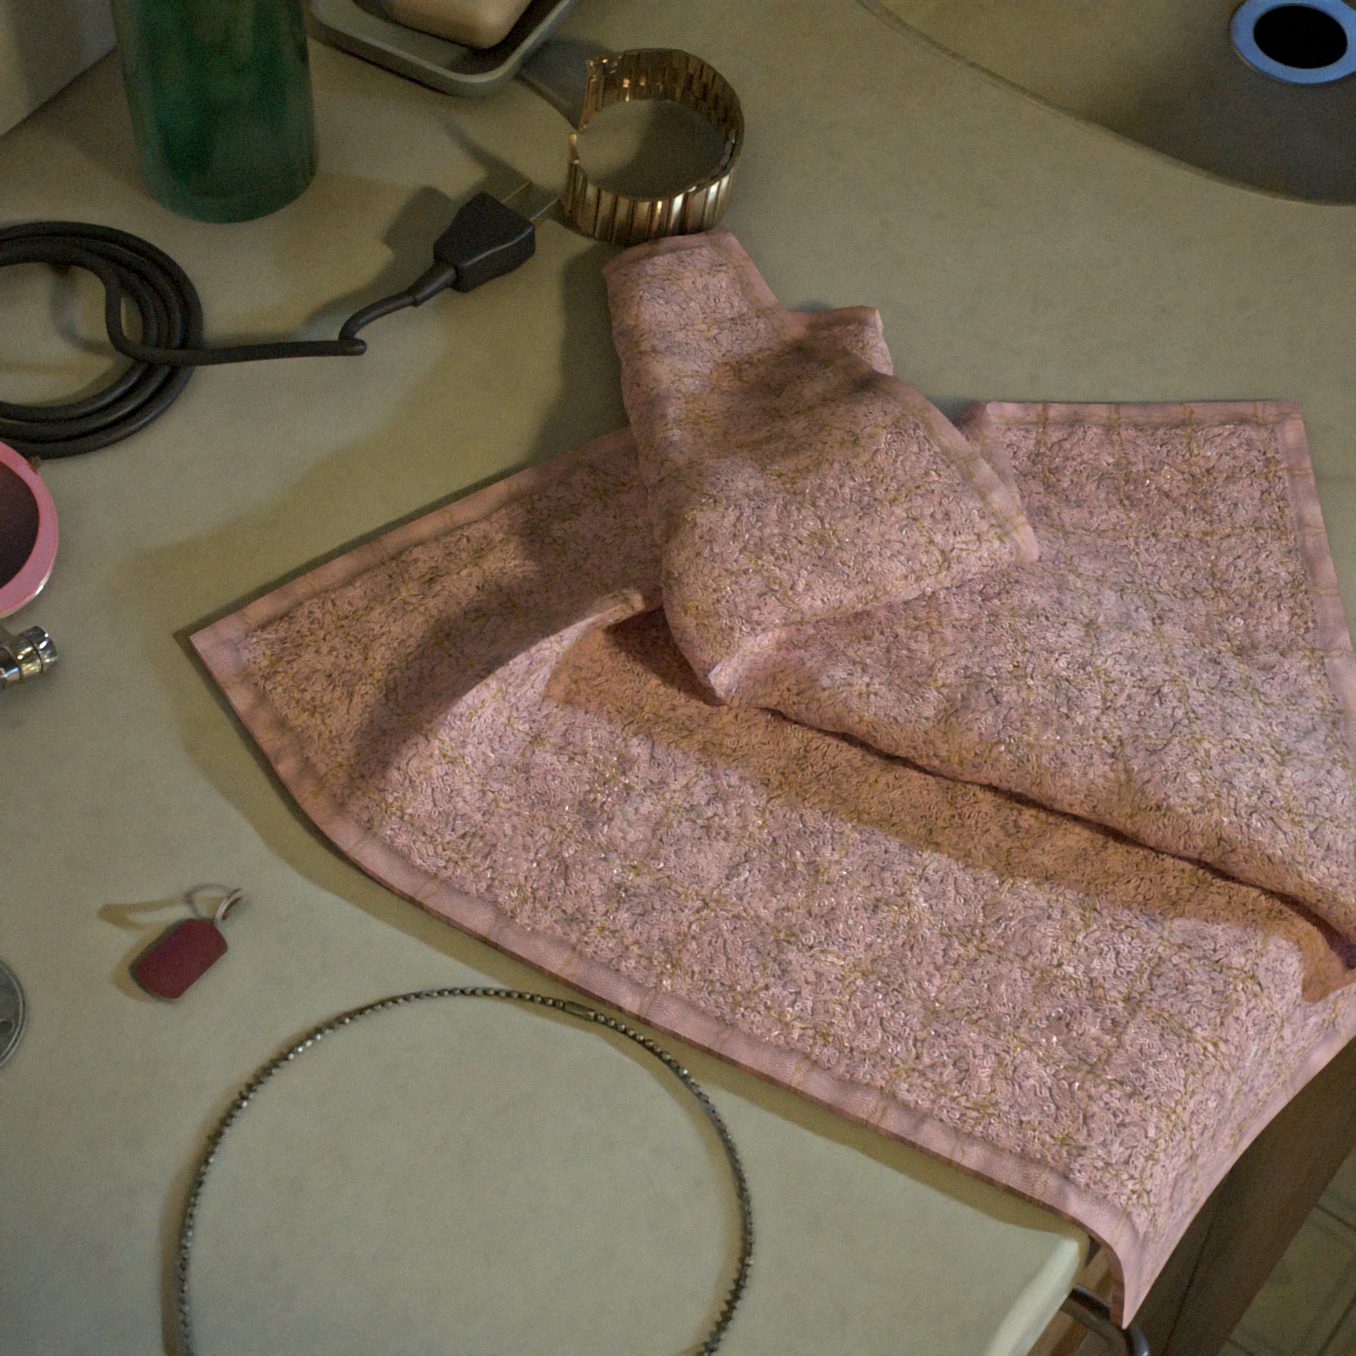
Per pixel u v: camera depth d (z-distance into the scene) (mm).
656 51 994
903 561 848
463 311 955
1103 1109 778
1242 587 885
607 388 936
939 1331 746
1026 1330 752
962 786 840
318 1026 796
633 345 924
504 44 1026
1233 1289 1357
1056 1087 782
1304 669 866
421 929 815
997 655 846
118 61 1024
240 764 847
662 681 861
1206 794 815
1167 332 953
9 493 883
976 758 826
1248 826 811
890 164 998
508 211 962
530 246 964
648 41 1033
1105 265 971
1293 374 943
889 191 990
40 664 856
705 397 906
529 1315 747
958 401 934
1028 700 834
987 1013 796
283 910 818
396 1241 758
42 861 826
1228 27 1248
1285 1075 834
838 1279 754
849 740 849
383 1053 791
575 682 860
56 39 994
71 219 977
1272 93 1224
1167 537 896
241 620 873
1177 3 1257
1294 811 817
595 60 984
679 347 923
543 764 843
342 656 865
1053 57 1236
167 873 824
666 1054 789
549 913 813
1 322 949
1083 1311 847
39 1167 770
